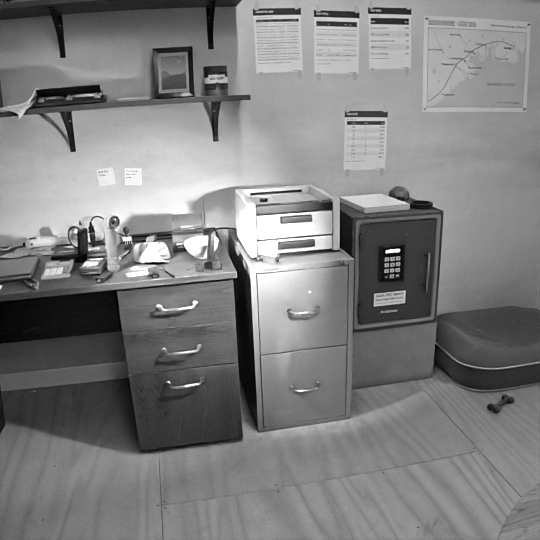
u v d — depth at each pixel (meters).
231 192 2.557
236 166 2.521
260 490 1.934
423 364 2.606
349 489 1.920
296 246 2.125
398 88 2.546
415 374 2.616
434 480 1.938
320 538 1.703
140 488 1.956
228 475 2.019
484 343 2.721
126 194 2.463
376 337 2.503
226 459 2.111
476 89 2.619
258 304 2.084
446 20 2.477
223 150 2.485
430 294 2.476
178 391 2.071
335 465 2.052
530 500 0.791
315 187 2.365
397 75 2.524
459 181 2.766
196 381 2.072
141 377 2.022
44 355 2.633
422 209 2.384
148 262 2.081
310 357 2.203
